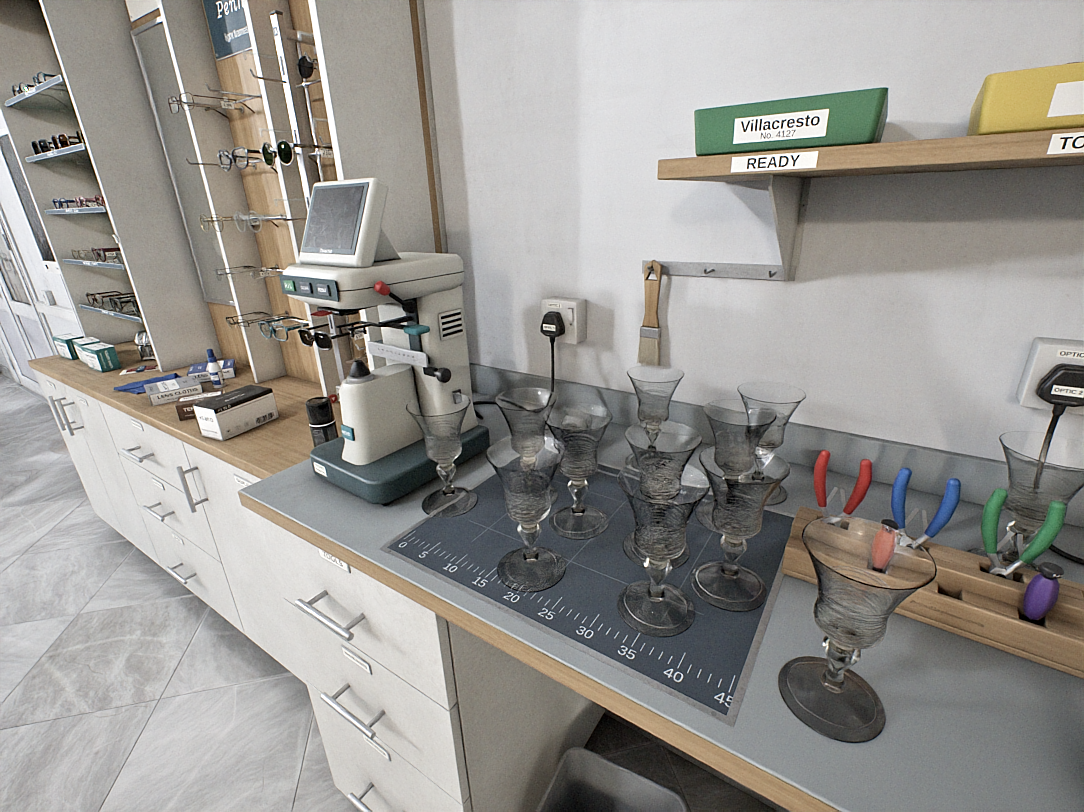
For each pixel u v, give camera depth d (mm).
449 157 1102
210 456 1261
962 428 746
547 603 594
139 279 1688
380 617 760
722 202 828
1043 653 493
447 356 867
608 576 633
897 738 435
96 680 1551
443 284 810
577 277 1022
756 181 791
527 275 1088
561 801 1024
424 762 842
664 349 968
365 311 1031
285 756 1317
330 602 844
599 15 840
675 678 496
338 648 890
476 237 1131
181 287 1792
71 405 1876
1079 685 476
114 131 1569
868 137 498
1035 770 408
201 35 1349
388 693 833
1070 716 448
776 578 621
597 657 522
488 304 1175
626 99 859
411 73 1020
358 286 692
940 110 650
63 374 1805
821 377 830
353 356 1374
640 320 976
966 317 703
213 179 1432
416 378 890
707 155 580
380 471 801
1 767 1314
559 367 1120
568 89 909
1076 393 617
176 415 1403
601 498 799
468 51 995
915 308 731
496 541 706
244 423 1276
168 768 1298
